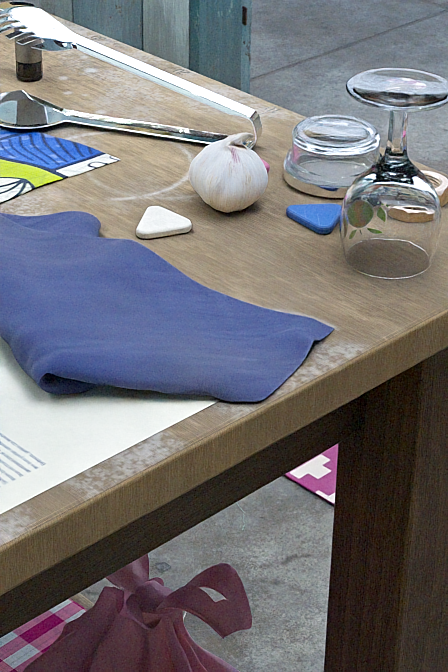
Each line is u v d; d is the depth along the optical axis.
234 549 2.109
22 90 1.189
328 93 3.463
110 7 3.057
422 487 1.075
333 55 3.659
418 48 3.707
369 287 0.953
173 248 0.991
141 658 1.195
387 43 3.731
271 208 1.041
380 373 0.908
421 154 3.198
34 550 0.754
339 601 1.170
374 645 1.158
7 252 0.937
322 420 1.049
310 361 0.880
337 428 1.065
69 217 1.002
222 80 2.993
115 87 1.214
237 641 1.955
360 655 1.174
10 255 0.933
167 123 1.157
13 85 1.214
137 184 1.069
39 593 0.912
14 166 1.089
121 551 0.951
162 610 1.167
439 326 0.933
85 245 0.959
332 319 0.919
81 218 0.997
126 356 0.845
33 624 1.479
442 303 0.938
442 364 1.031
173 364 0.846
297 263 0.977
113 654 1.190
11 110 1.164
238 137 1.018
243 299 0.938
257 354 0.877
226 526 2.151
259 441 0.849
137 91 1.208
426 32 3.799
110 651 1.190
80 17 3.136
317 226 1.009
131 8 3.013
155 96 1.200
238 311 0.921
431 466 1.072
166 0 2.932
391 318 0.922
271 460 1.025
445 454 1.079
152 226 1.003
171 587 2.040
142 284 0.920
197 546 2.113
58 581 0.920
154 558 2.090
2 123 1.139
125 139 1.131
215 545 2.115
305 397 0.864
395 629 1.134
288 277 0.962
